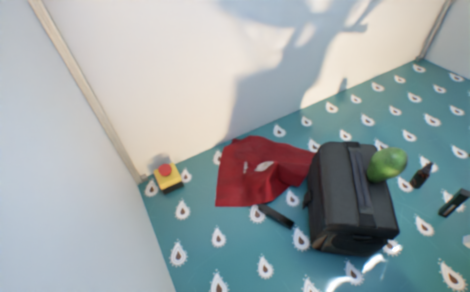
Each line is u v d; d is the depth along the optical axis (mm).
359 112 1022
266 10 710
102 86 639
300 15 771
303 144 940
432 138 907
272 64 844
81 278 204
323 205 615
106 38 575
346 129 969
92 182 357
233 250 715
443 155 857
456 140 893
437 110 993
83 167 346
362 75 1111
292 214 769
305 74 945
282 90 944
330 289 633
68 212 235
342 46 939
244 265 687
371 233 563
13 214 157
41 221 184
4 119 196
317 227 624
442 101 1023
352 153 663
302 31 813
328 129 977
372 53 1045
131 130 759
